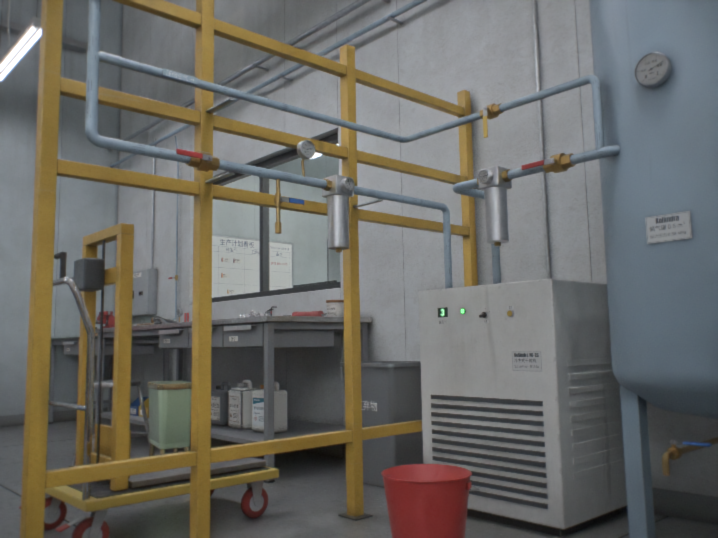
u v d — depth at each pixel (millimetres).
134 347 5603
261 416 3742
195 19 2377
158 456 2134
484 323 2592
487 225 2418
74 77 6763
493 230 2395
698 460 2516
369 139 4042
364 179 4052
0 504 2989
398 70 3896
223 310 5195
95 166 2077
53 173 1984
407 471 2274
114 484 2329
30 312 1932
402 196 2757
